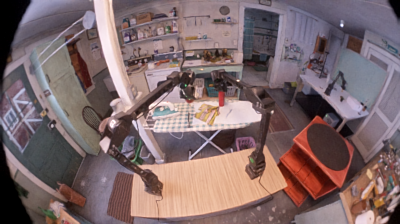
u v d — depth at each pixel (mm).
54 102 766
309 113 1994
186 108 1155
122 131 347
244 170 763
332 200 532
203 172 765
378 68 665
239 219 994
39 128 557
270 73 3366
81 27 1160
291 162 1077
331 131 908
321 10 1257
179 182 705
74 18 797
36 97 510
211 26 2200
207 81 3044
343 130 1525
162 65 2173
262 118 538
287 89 2904
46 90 615
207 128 954
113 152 318
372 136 931
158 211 534
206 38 2289
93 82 1847
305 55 2575
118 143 337
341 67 1672
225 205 583
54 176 650
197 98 777
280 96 2911
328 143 803
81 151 1402
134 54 2399
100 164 1433
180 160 1644
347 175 1018
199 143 1884
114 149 323
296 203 949
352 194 312
